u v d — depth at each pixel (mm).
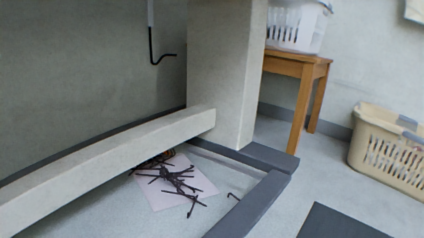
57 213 706
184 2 954
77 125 874
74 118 851
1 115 633
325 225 655
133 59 923
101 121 952
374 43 814
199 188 789
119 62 881
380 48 807
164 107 1198
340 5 814
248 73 742
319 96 1091
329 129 1204
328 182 842
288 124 1320
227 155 961
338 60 983
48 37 627
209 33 732
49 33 622
